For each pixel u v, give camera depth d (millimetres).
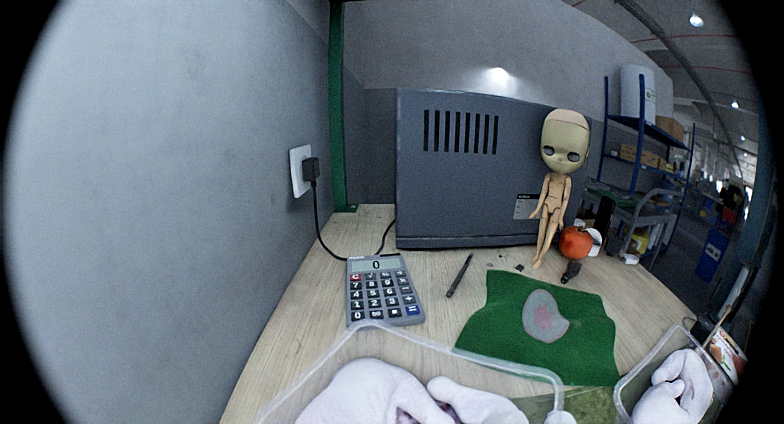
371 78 1314
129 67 60
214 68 158
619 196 864
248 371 177
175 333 112
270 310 292
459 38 1189
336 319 274
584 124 246
